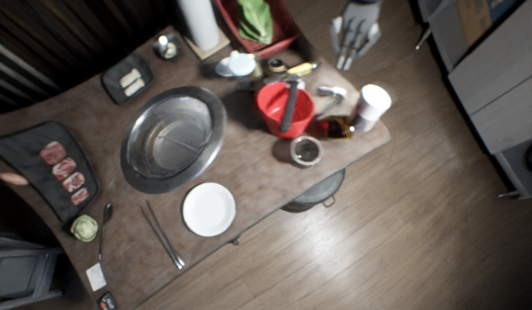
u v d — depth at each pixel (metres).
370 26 0.382
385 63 1.267
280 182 0.588
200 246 0.593
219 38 0.553
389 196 1.311
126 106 0.570
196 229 0.576
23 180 0.563
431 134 1.293
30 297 1.160
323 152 0.586
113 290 0.595
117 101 0.549
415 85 1.276
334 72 0.574
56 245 1.299
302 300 1.329
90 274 0.592
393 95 1.279
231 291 1.324
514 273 1.345
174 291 1.321
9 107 1.101
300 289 1.327
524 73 0.997
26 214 1.287
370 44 0.405
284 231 1.313
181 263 0.587
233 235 0.593
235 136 0.582
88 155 0.575
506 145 1.129
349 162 0.588
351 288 1.330
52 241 1.297
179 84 0.570
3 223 1.289
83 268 0.591
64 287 1.313
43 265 1.155
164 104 0.596
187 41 0.553
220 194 0.579
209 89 0.573
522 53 0.984
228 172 0.586
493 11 1.074
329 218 1.312
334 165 0.588
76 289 1.314
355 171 1.302
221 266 1.317
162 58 0.564
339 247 1.319
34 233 1.293
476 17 1.109
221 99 0.576
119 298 0.597
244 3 0.509
